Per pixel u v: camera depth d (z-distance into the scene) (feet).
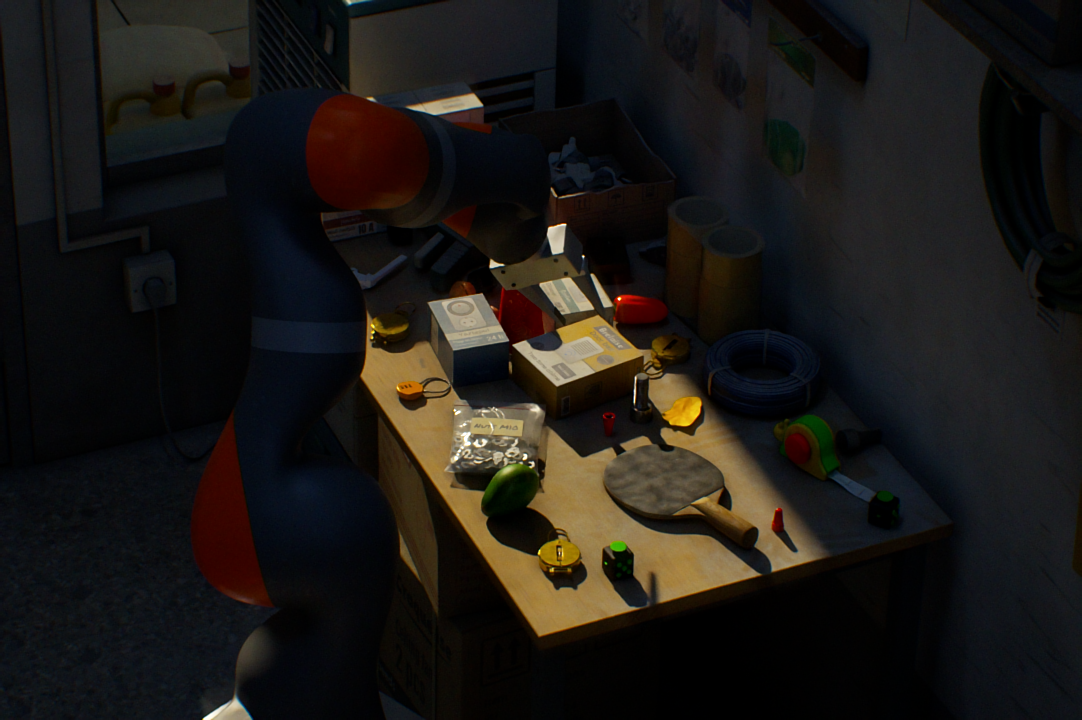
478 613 15.027
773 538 13.107
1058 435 12.407
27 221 17.140
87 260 17.432
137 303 17.543
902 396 13.602
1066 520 12.481
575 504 13.281
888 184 13.336
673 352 14.214
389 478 15.641
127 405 18.034
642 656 15.600
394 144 11.199
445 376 14.094
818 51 13.706
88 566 17.160
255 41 16.835
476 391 13.996
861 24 13.280
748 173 14.626
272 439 11.285
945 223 12.932
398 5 15.308
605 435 13.724
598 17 15.944
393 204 11.430
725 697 16.068
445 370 14.101
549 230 12.887
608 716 15.690
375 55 15.404
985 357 12.838
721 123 14.798
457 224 12.452
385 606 11.542
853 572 14.414
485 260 14.907
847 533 13.149
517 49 15.759
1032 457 12.637
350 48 15.333
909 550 13.342
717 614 16.022
